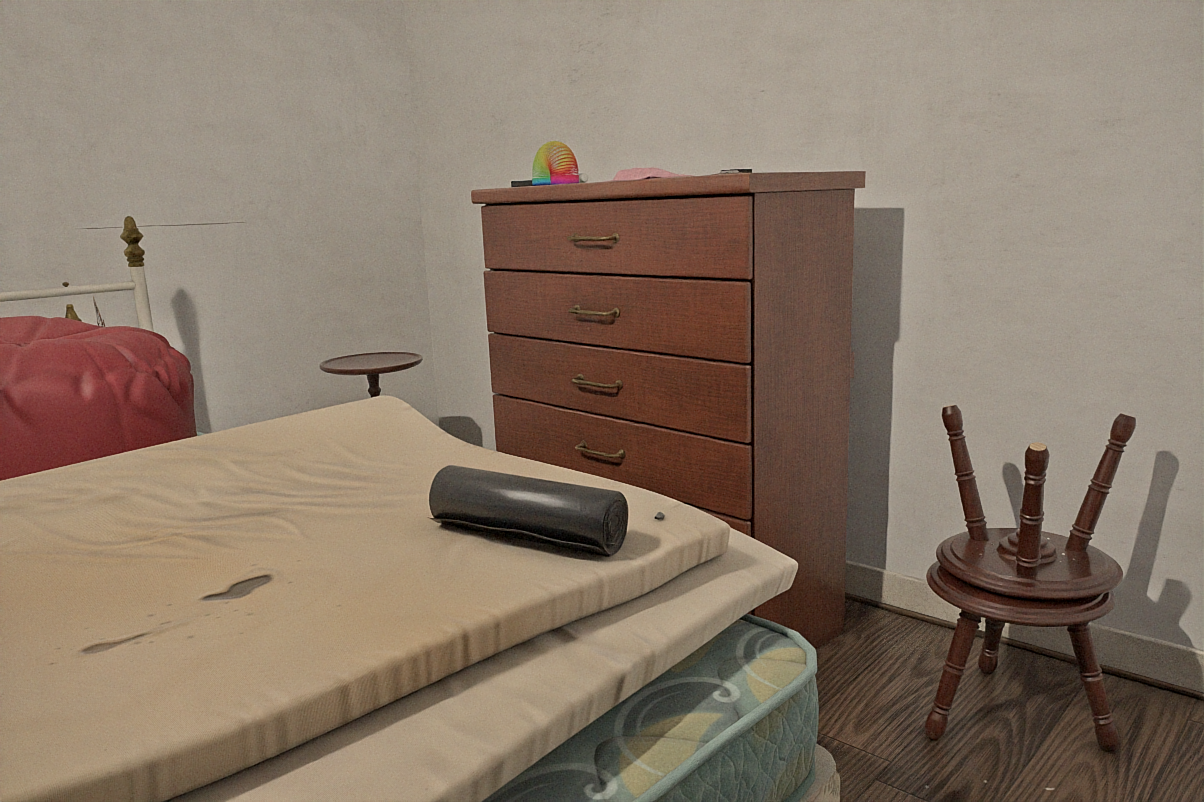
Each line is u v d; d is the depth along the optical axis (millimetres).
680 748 877
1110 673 1941
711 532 1073
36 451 1439
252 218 2812
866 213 2136
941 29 1941
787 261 1803
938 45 1952
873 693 1907
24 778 599
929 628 2178
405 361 2676
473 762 734
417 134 3200
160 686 731
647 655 907
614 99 2576
